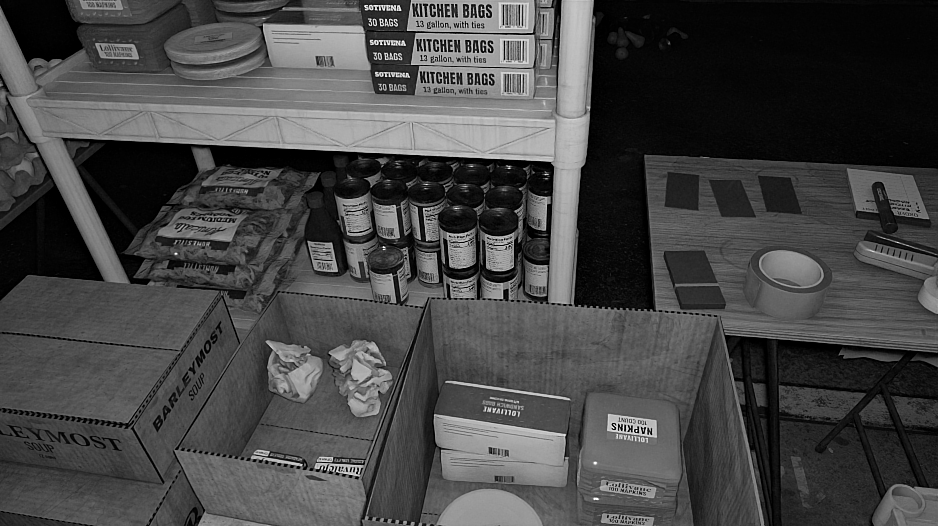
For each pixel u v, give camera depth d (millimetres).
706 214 1088
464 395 922
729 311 907
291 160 2792
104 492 825
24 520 814
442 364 974
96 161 2850
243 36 1015
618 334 886
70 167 1038
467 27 855
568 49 779
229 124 919
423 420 902
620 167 2647
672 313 851
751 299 908
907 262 929
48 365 830
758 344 1866
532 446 888
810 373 1776
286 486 775
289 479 764
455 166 1295
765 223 1062
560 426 875
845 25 3780
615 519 877
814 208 1090
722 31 3777
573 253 976
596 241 2270
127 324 885
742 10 4041
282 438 945
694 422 941
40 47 3998
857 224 1051
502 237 1097
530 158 870
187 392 868
